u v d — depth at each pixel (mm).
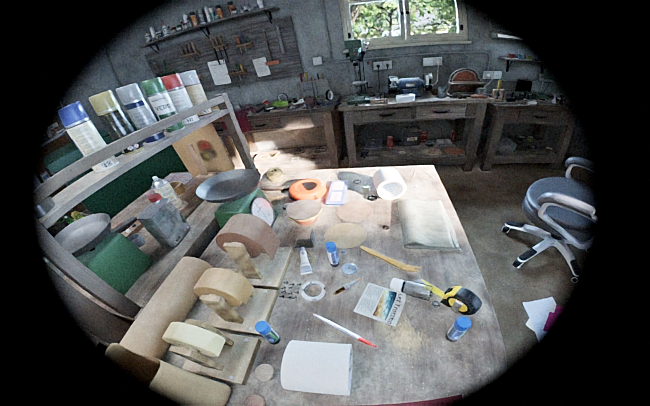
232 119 1018
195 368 429
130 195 1577
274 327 518
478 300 442
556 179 1322
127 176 1531
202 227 842
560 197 951
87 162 457
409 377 388
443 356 409
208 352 369
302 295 570
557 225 1041
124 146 545
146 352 417
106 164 530
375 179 881
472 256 600
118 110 548
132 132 594
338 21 2033
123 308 517
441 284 547
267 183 1118
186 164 1151
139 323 458
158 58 2472
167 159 1736
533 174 2132
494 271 1347
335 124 2688
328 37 2135
